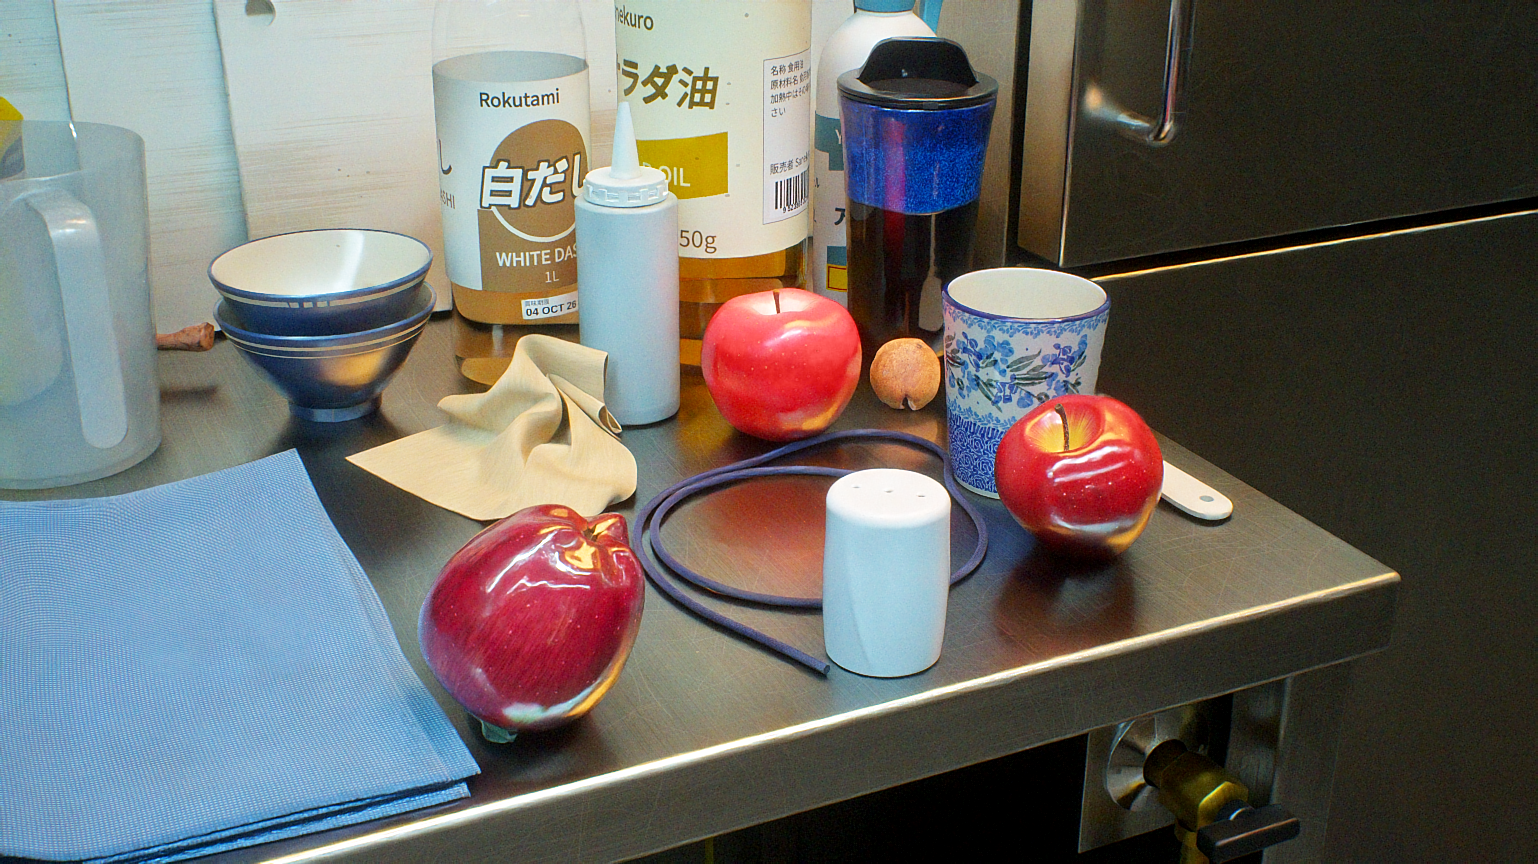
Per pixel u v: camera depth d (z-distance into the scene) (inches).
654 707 26.50
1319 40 42.78
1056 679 27.88
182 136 40.27
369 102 41.33
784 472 34.17
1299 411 46.99
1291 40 42.41
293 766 24.49
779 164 37.35
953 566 30.78
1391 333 47.45
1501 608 53.74
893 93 37.18
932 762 27.36
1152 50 40.75
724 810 25.89
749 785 25.93
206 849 23.14
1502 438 50.95
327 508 32.77
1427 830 56.14
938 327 39.31
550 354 35.67
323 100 40.89
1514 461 51.54
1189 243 43.29
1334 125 43.96
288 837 23.44
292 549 30.53
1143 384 44.27
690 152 36.73
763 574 30.46
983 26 43.00
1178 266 43.45
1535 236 48.53
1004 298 34.34
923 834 49.15
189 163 40.42
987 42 42.95
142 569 30.01
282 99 40.51
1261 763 32.42
